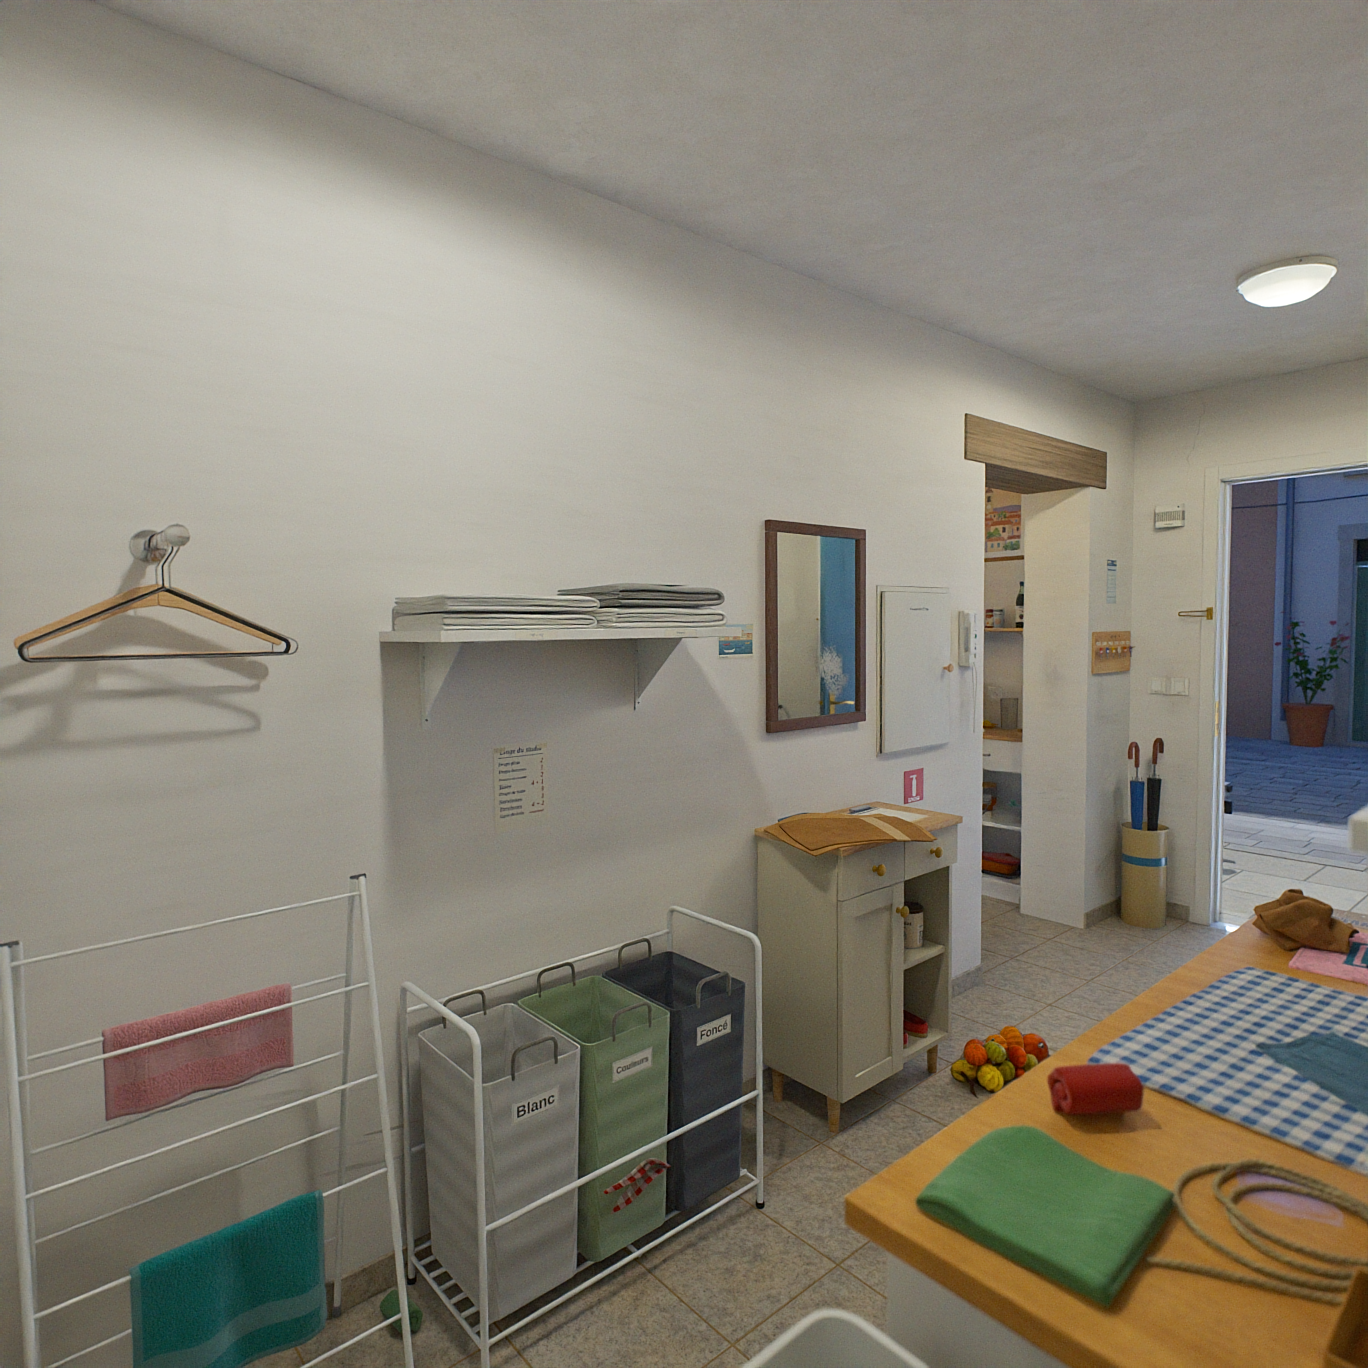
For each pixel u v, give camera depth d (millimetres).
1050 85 1778
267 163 1706
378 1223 1932
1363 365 3656
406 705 1931
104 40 1527
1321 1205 837
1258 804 6987
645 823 2388
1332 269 2725
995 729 4825
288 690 1767
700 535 2482
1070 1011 3292
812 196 2227
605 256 2234
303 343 1761
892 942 2582
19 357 1466
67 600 1521
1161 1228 809
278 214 1722
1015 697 4899
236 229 1674
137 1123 1620
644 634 1981
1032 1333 714
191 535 1643
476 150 1992
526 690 2129
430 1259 1931
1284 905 1523
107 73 1531
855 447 2922
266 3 1522
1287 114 1889
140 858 1607
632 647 2337
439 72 1715
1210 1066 1095
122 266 1556
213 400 1659
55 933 1527
